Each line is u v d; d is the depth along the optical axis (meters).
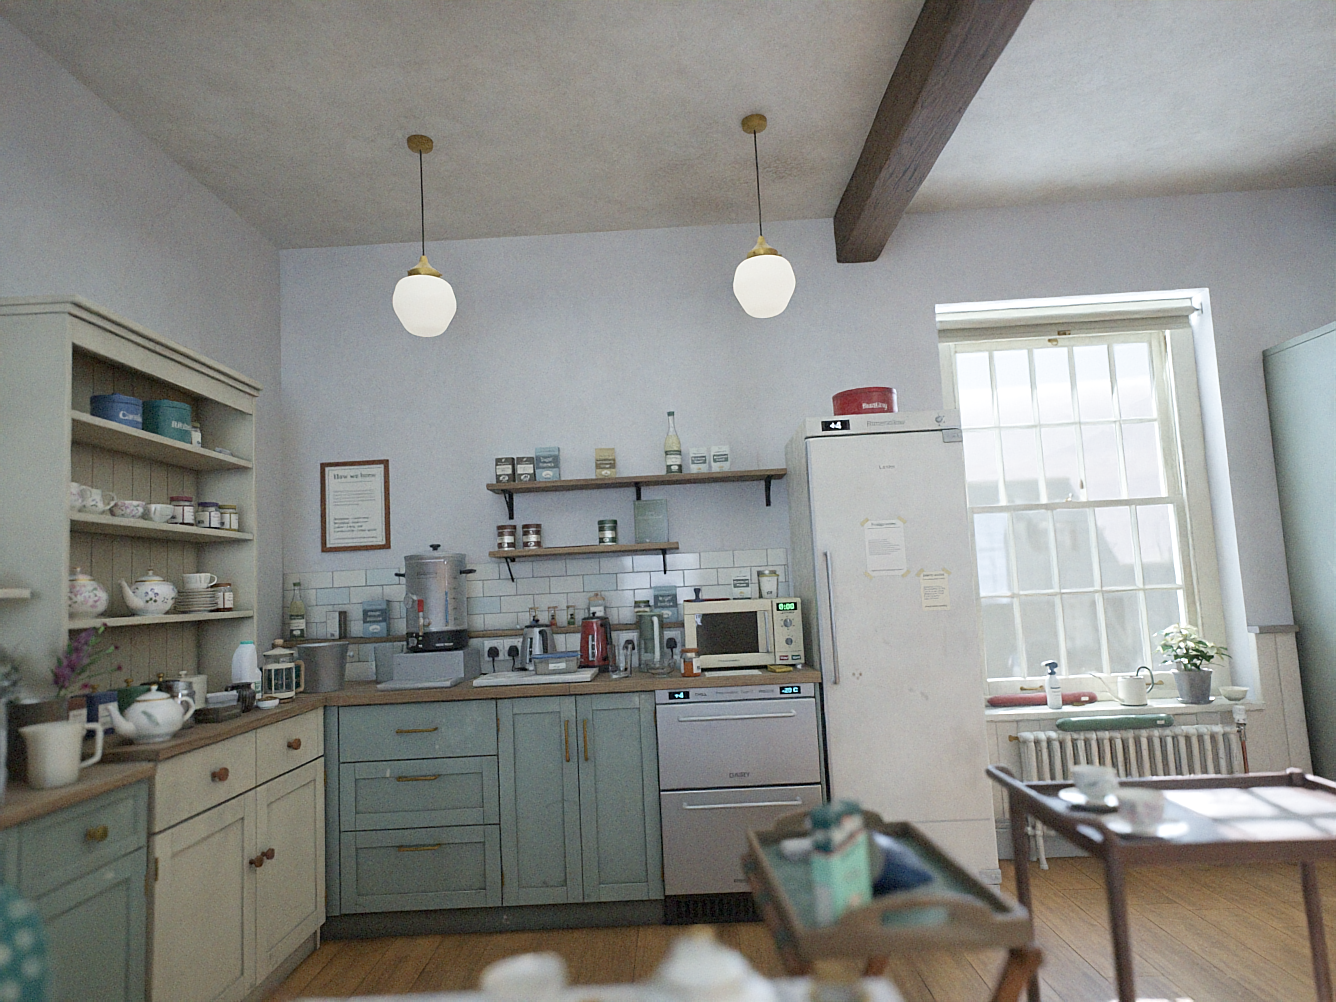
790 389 3.807
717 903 3.021
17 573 2.148
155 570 2.850
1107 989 2.424
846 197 3.583
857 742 3.034
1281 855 1.439
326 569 3.785
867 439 3.133
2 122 2.322
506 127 2.995
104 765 2.095
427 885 3.030
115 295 2.744
